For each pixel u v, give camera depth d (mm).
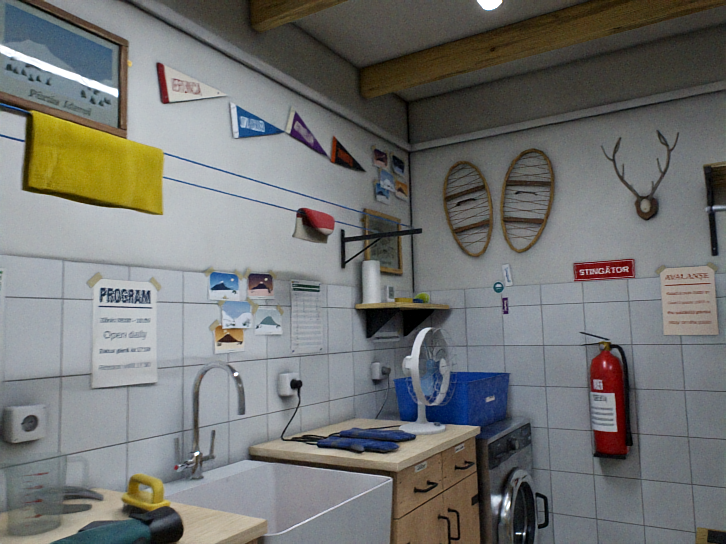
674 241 2627
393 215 3145
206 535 1168
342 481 1827
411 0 2333
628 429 2549
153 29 1846
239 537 1182
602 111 2799
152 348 1745
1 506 1360
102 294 1620
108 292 1636
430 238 3254
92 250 1611
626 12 2289
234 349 2038
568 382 2816
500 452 2462
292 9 2129
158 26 1864
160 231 1814
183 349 1851
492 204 3081
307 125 2524
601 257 2782
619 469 2675
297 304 2360
